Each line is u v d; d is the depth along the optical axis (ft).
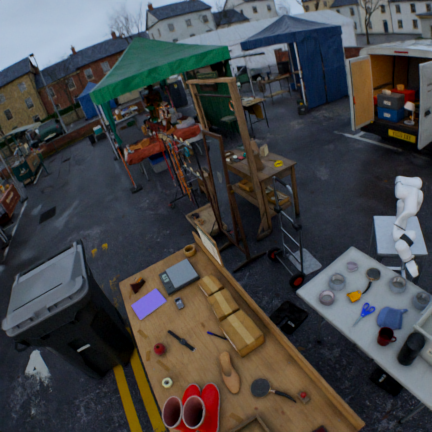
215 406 3.608
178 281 6.262
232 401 3.782
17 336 5.242
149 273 6.975
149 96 22.330
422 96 8.391
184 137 18.886
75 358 6.566
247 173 10.454
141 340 5.264
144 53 17.561
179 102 40.227
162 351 4.787
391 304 4.547
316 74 21.660
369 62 11.435
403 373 3.402
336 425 2.965
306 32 19.386
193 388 3.997
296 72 26.613
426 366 3.294
